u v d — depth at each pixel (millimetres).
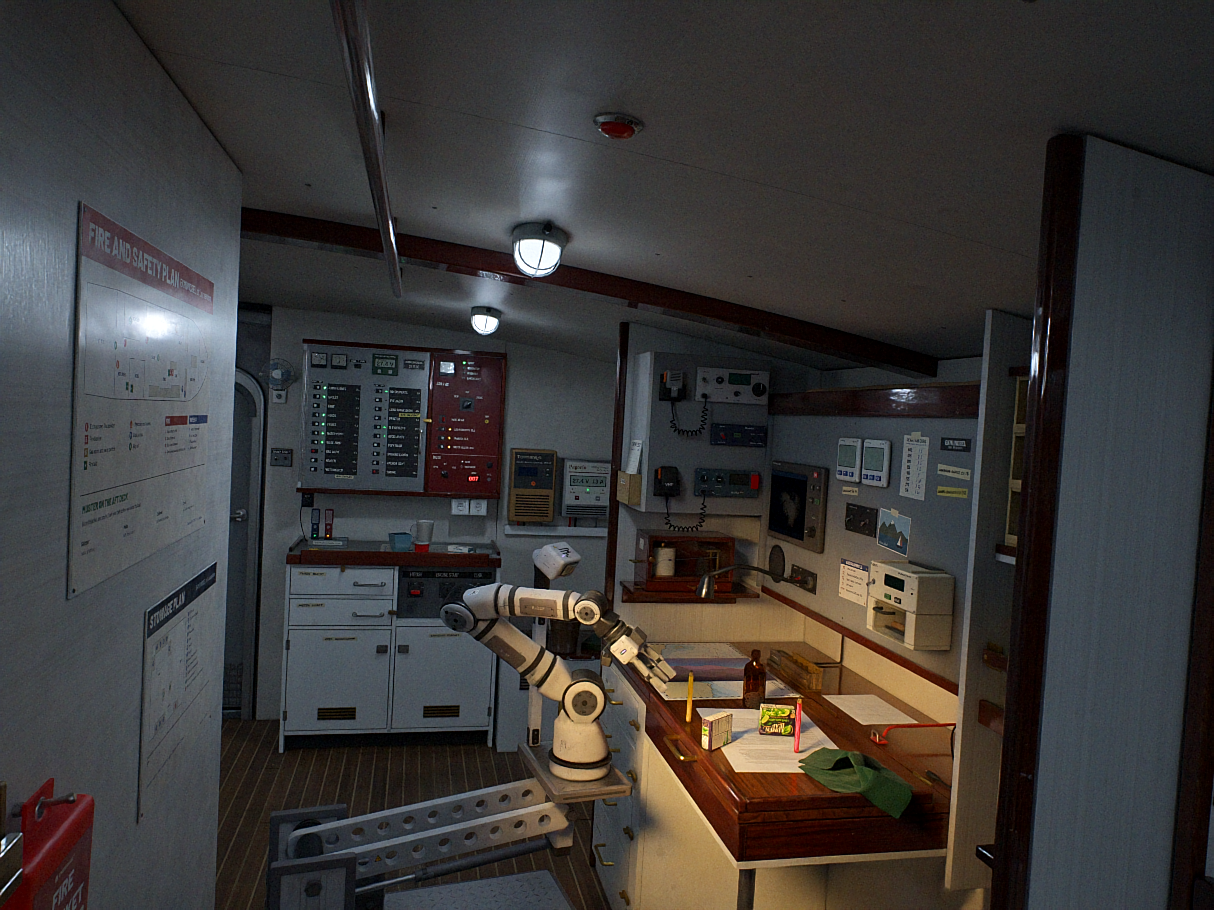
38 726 864
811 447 2587
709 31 859
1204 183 968
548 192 1534
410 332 4294
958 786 1804
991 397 1774
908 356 2396
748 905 1757
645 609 3014
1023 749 954
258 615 4233
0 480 760
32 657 842
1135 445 966
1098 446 955
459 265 2117
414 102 1181
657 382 2775
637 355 2925
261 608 4206
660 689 2050
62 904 832
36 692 855
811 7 784
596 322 3139
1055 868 971
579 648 4190
